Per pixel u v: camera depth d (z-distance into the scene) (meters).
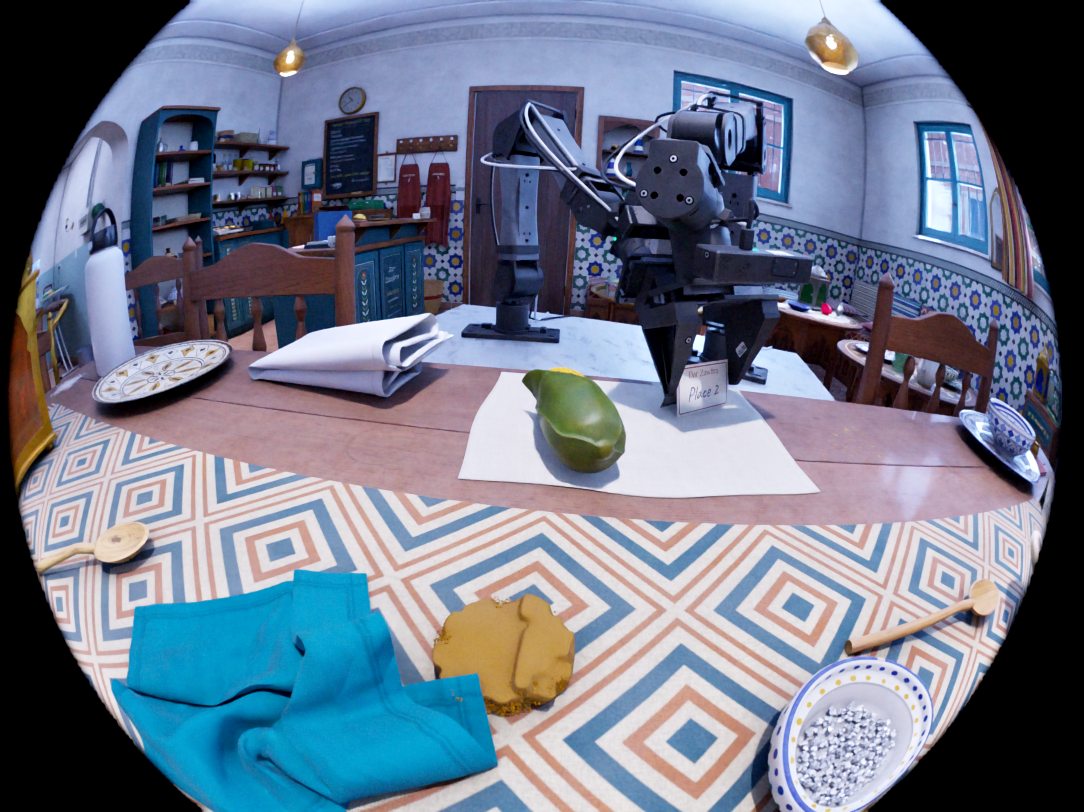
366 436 0.360
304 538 0.236
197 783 0.058
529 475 0.320
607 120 3.195
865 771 0.081
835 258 3.389
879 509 0.278
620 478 0.322
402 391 0.451
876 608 0.185
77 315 2.290
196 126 2.244
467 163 3.479
